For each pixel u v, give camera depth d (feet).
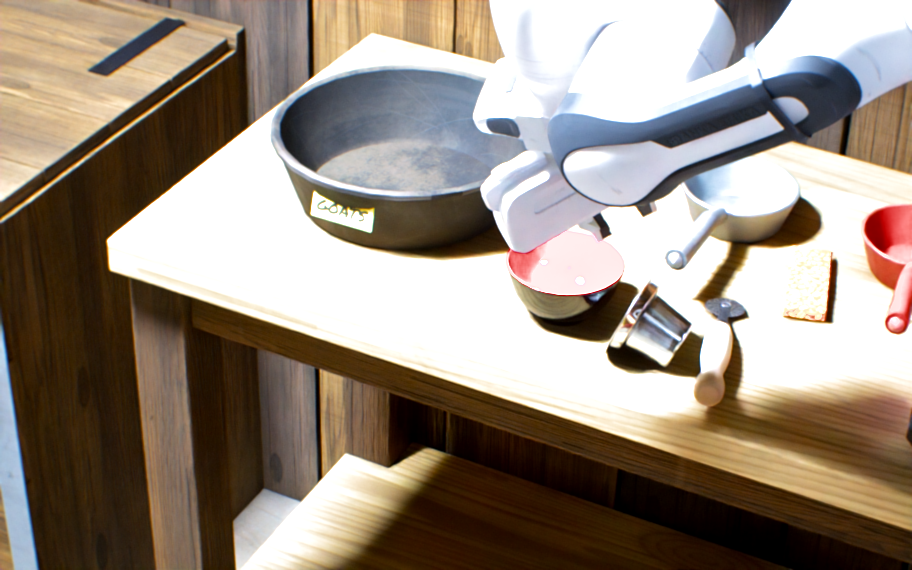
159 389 6.735
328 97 6.762
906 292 5.937
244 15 7.948
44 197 6.986
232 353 8.734
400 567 8.039
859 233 6.606
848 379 5.890
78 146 7.124
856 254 6.492
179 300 6.453
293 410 9.059
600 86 4.394
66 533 7.812
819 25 3.978
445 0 7.486
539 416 6.078
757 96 4.057
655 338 5.788
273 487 9.409
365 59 7.505
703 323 6.101
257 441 9.226
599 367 5.877
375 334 6.021
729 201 6.696
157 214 6.486
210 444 6.936
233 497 9.156
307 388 8.940
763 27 6.935
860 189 6.858
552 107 4.777
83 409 7.671
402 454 8.662
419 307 6.096
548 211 5.122
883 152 6.977
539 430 6.109
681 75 4.431
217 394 6.878
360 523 8.257
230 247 6.334
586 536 8.263
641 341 5.802
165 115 7.606
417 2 7.548
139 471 8.241
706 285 6.283
